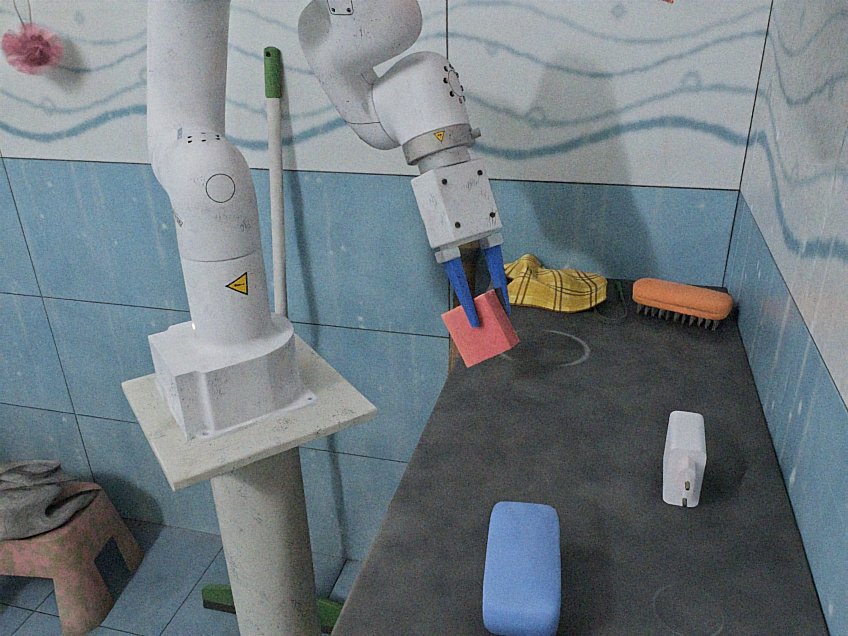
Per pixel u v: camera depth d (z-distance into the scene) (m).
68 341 1.554
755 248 0.910
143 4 1.177
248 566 0.827
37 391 1.649
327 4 0.656
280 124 1.177
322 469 1.523
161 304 1.442
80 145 1.328
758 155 0.946
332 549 1.621
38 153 1.360
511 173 1.140
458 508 0.650
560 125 1.088
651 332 0.956
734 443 0.729
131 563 1.593
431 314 1.290
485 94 1.097
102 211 1.380
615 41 1.018
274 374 0.726
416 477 0.692
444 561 0.592
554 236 1.167
